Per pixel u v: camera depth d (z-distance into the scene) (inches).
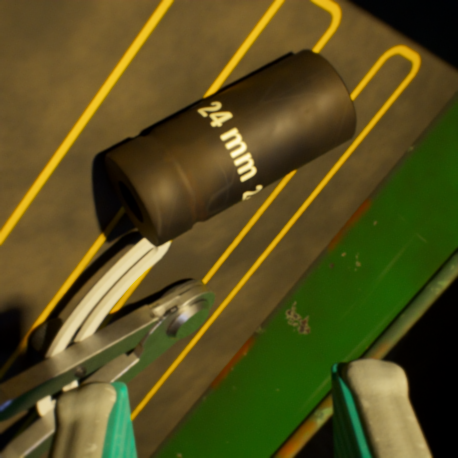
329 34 14.10
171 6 12.13
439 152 17.18
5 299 14.11
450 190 16.95
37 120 12.17
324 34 14.09
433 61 16.06
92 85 12.28
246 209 15.93
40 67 11.64
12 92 11.65
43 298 14.57
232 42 13.15
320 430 108.66
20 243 13.49
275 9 13.14
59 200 13.35
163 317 15.44
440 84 16.62
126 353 16.01
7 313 14.34
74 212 13.68
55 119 12.32
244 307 17.97
